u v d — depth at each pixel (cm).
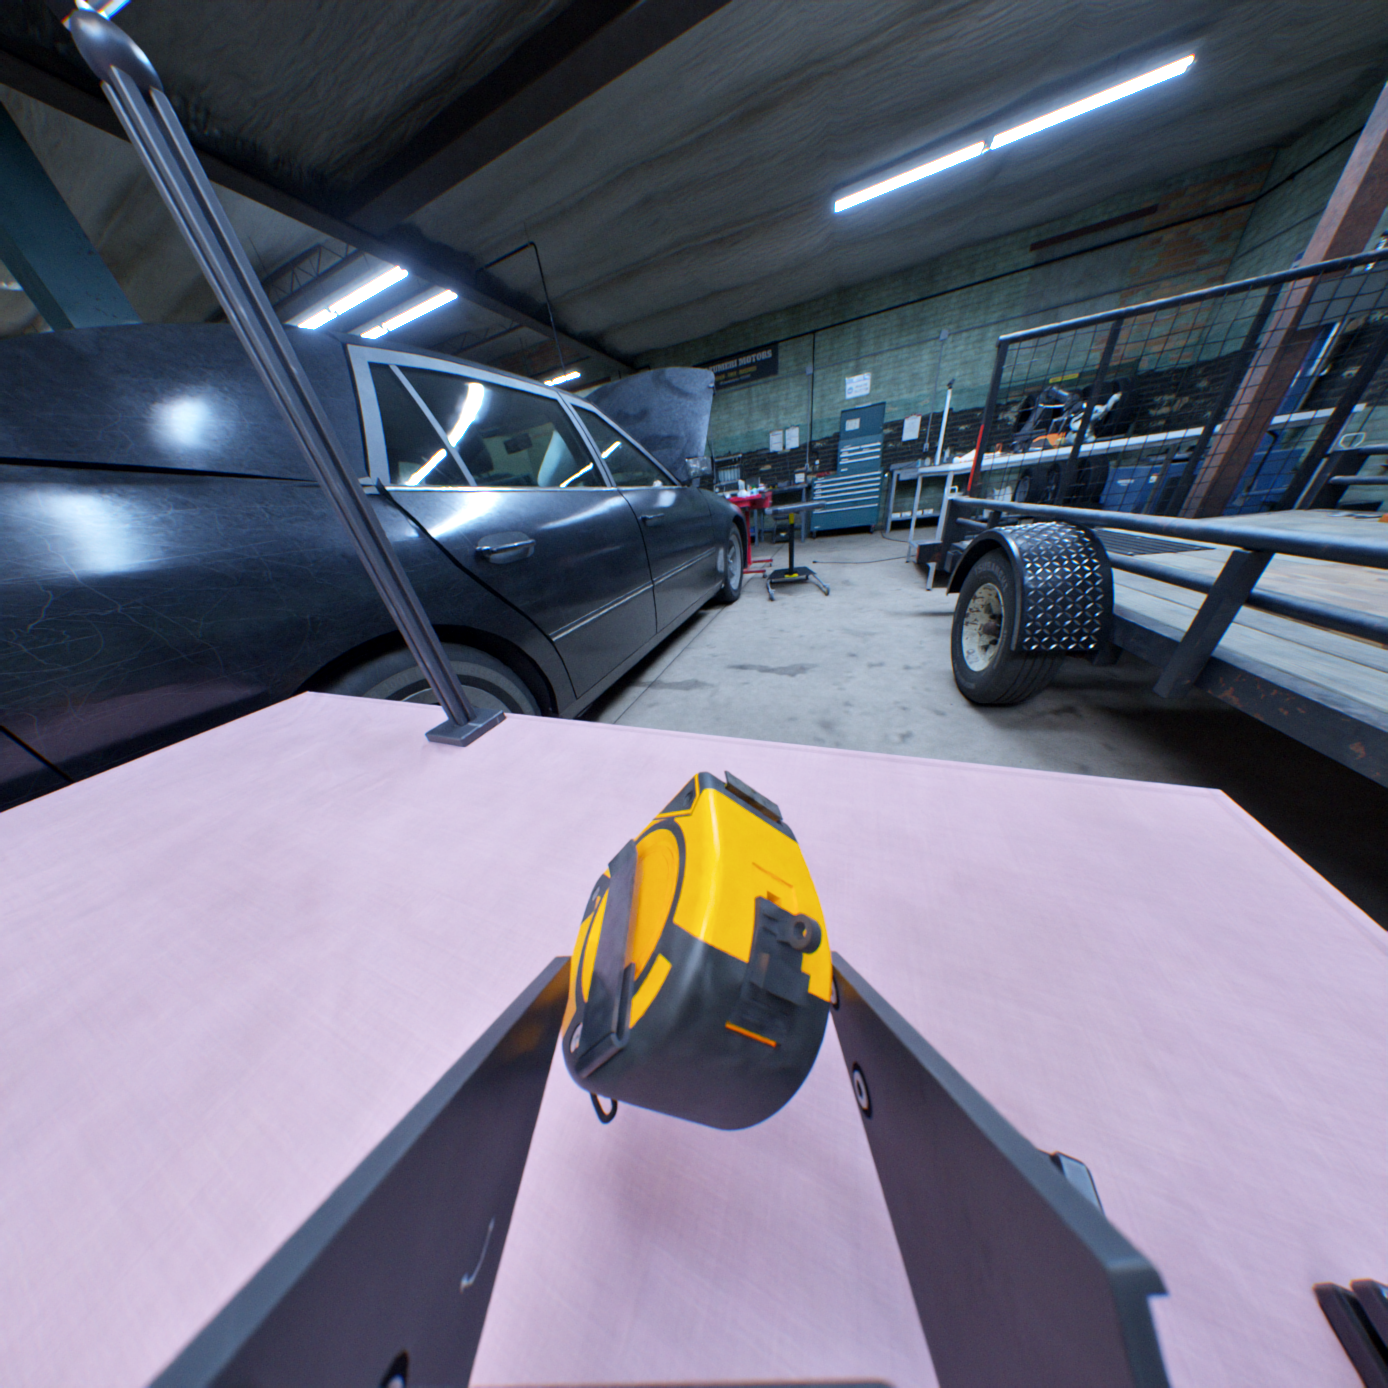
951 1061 13.6
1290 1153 11.0
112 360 61.1
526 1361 9.8
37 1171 14.3
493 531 102.6
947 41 229.9
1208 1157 11.1
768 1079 7.8
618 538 156.2
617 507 159.6
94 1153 14.5
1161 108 296.0
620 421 298.4
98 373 59.3
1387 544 54.7
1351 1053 12.5
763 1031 7.6
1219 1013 13.8
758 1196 11.6
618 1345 9.8
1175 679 84.9
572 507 134.1
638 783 29.7
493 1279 6.0
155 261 384.3
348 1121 14.4
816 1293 10.1
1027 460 244.6
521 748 36.7
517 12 196.4
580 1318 10.2
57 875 29.3
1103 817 21.5
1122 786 23.3
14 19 166.6
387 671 81.1
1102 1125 11.9
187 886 26.4
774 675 203.7
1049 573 112.4
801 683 191.3
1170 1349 8.9
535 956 18.9
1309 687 67.4
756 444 655.8
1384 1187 10.3
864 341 544.5
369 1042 16.6
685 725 170.5
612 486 167.7
